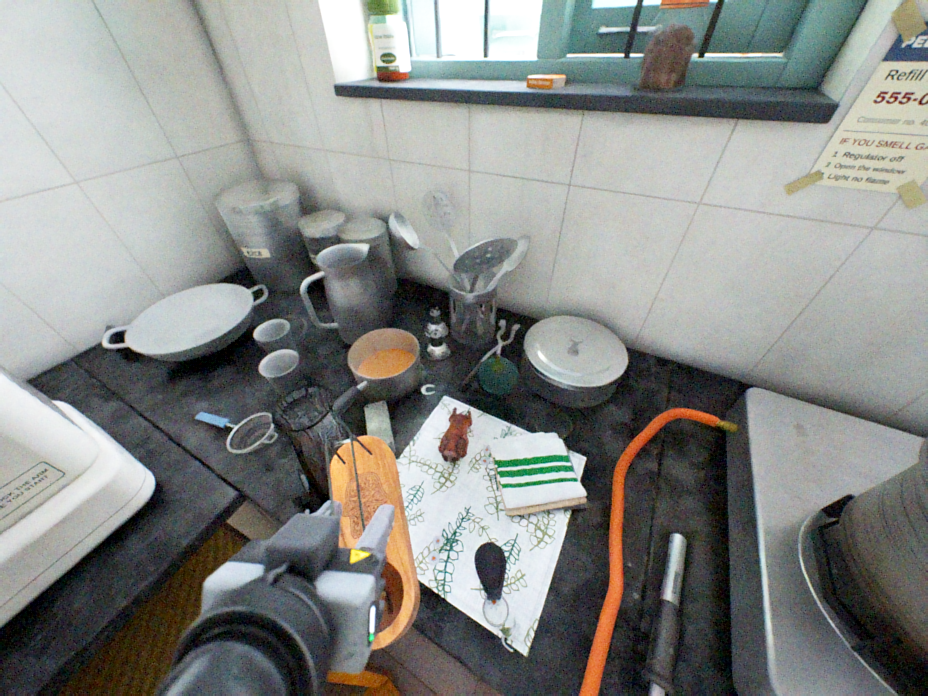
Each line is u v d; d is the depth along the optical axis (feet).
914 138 1.220
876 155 1.287
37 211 2.075
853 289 1.564
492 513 1.559
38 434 1.242
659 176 1.668
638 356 2.280
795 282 1.657
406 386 2.008
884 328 1.595
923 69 1.127
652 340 2.227
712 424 1.693
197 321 2.601
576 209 1.959
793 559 1.159
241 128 2.904
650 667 1.126
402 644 3.317
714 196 1.609
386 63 2.098
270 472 1.741
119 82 2.202
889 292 1.509
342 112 2.338
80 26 1.996
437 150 2.162
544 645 1.225
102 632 1.302
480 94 1.800
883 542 0.926
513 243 1.542
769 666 0.975
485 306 2.188
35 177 2.027
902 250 1.410
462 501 1.603
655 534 1.482
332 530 0.552
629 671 1.170
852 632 1.017
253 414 2.012
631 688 1.147
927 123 1.187
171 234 2.708
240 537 2.652
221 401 2.091
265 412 1.901
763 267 1.684
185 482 1.714
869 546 0.960
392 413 1.991
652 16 1.763
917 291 1.463
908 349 1.598
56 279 2.235
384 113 2.188
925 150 1.224
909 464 1.393
